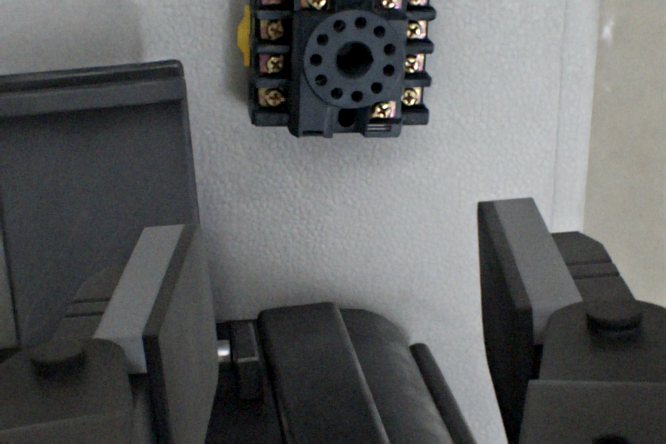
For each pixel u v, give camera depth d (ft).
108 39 1.046
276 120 1.031
